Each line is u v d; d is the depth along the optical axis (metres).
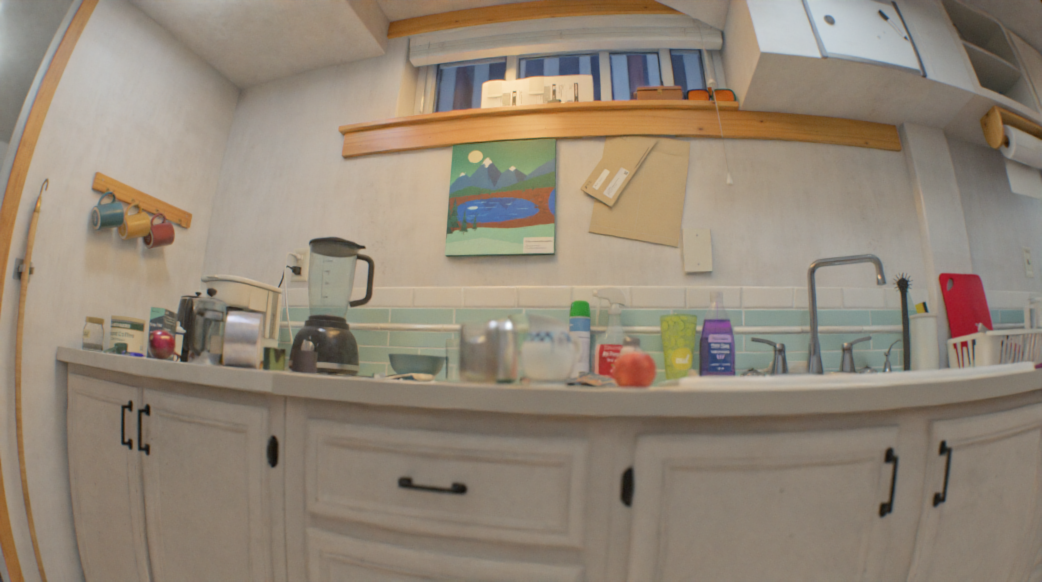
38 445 0.955
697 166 1.405
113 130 1.240
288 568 0.853
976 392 0.594
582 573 0.733
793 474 0.689
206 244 1.756
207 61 1.627
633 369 0.812
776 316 1.283
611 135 1.460
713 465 0.716
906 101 1.110
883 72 1.018
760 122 1.362
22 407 0.913
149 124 1.399
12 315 0.898
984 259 1.134
